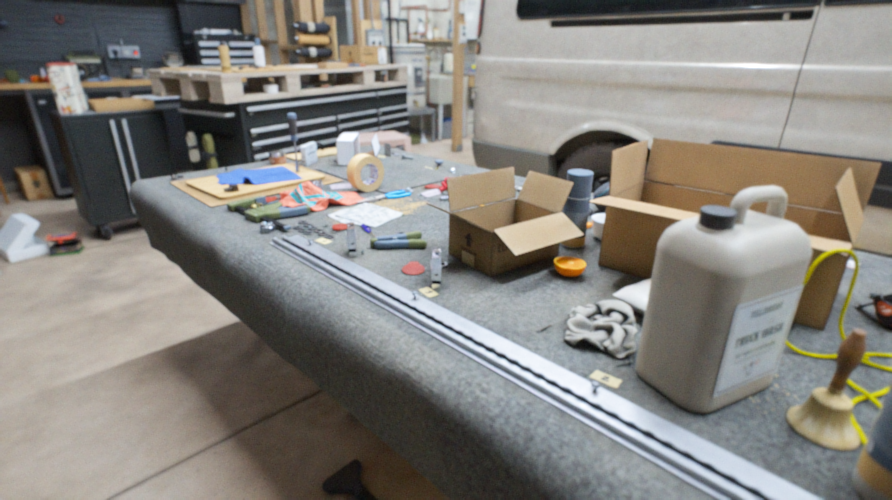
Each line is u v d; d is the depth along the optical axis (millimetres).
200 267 1500
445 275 1161
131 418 1862
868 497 595
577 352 875
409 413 857
